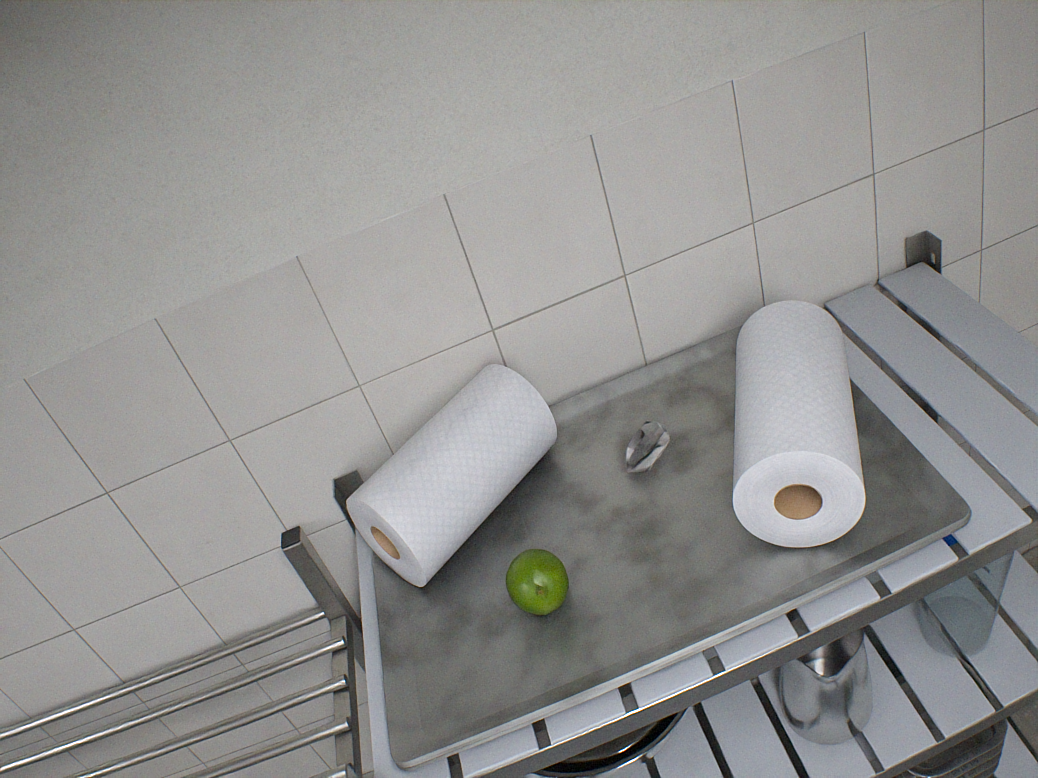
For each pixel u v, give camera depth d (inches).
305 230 33.97
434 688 30.29
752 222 38.88
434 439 34.14
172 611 42.92
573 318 39.32
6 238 30.97
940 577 28.15
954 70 37.03
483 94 32.79
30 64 28.00
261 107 30.99
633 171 36.09
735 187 37.66
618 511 34.49
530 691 28.94
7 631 41.07
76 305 33.14
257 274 34.47
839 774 35.86
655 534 32.86
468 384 36.93
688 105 35.06
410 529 31.87
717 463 34.82
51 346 33.76
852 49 35.35
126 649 43.60
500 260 36.84
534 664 29.80
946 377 34.79
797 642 27.90
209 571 42.07
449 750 27.42
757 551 30.59
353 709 38.98
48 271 32.10
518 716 27.50
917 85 37.02
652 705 27.73
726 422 36.61
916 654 39.10
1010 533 27.94
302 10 29.53
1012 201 41.94
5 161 29.49
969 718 35.65
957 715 35.97
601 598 31.22
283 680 47.59
